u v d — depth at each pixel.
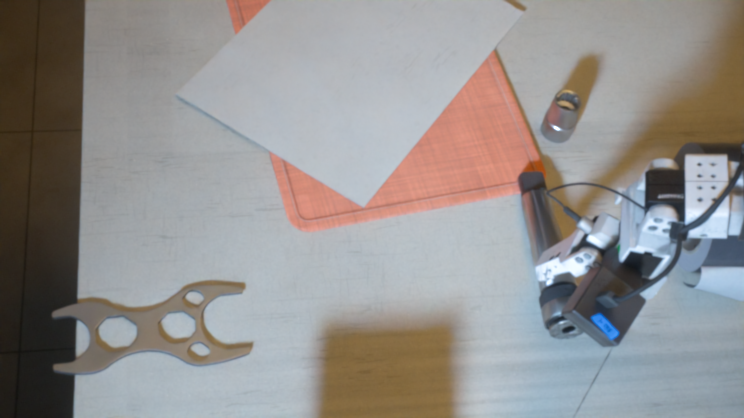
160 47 1.100
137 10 1.122
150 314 0.937
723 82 1.143
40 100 2.166
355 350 0.942
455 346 0.953
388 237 1.005
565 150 1.078
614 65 1.143
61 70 2.210
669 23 1.181
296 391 0.917
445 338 0.956
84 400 0.896
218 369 0.921
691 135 1.102
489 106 1.092
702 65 1.154
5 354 1.877
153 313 0.937
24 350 1.884
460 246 1.007
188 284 0.961
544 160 1.069
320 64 1.099
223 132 1.051
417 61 1.113
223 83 1.075
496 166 1.054
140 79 1.076
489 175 1.047
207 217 0.999
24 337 1.896
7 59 2.212
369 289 0.975
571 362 0.955
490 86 1.106
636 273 0.838
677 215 0.799
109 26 1.108
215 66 1.085
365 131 1.060
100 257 0.967
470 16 1.152
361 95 1.083
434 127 1.072
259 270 0.975
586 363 0.956
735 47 1.171
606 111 1.109
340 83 1.088
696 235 0.804
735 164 0.807
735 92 1.138
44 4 2.297
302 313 0.956
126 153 1.028
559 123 1.059
